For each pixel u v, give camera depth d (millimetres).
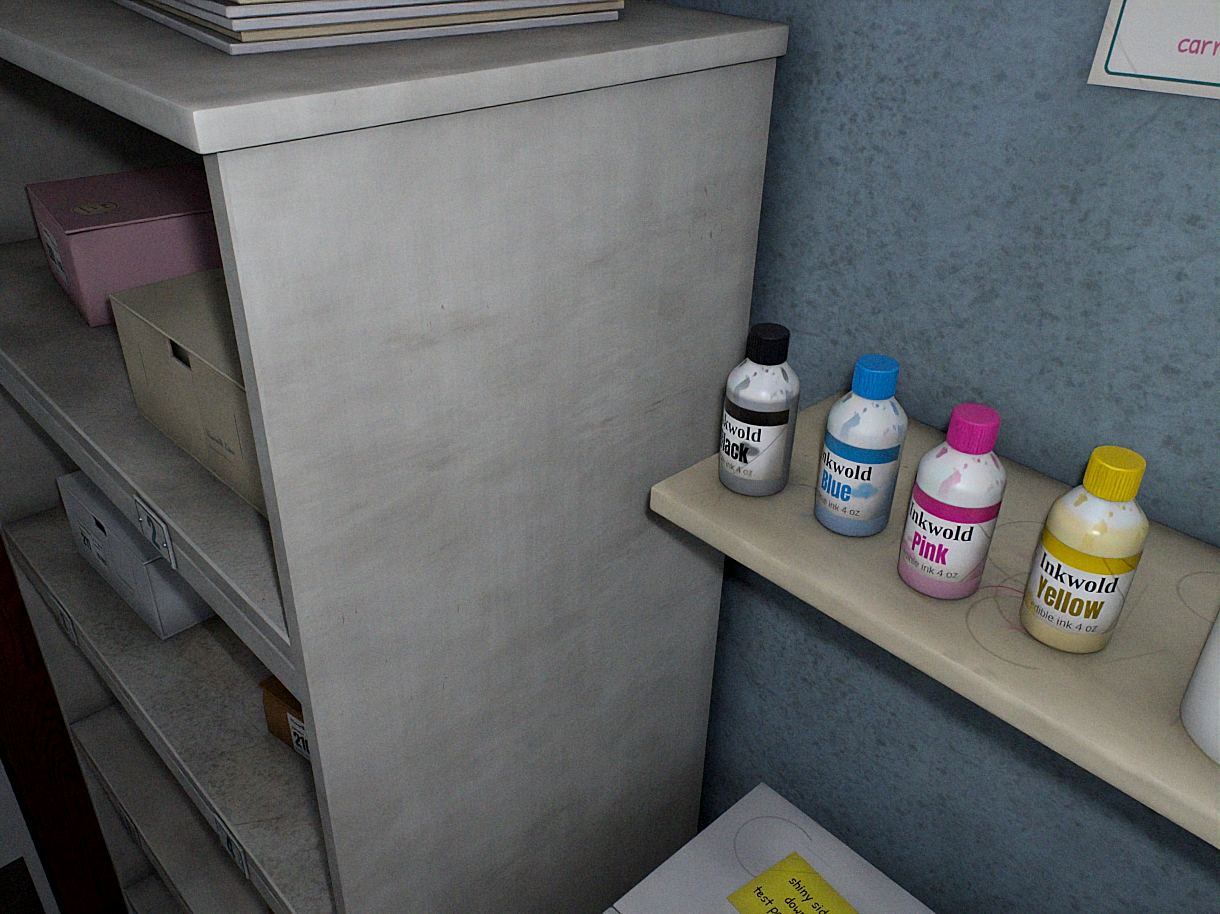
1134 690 513
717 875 840
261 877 931
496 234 597
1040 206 629
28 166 1214
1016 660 529
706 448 835
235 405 722
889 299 730
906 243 705
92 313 1027
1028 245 643
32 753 1603
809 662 922
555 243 632
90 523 1216
